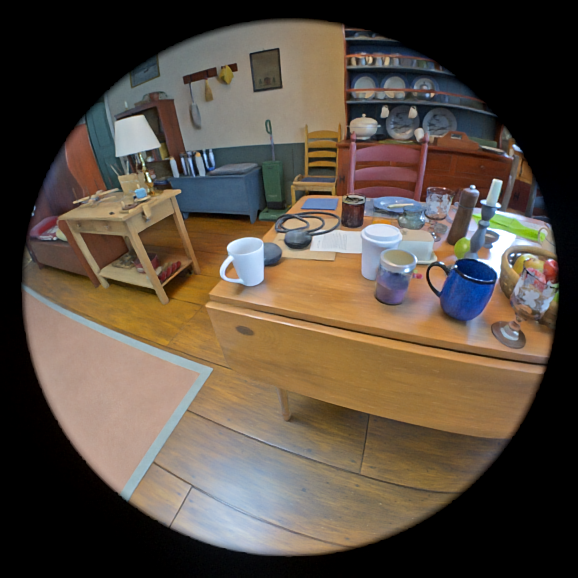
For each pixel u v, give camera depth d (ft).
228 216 10.274
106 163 13.398
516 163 3.783
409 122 6.692
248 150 9.123
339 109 7.232
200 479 2.759
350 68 5.819
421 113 6.445
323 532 2.227
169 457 2.979
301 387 2.083
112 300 5.992
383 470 2.716
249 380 3.926
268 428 3.279
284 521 2.358
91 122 11.503
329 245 2.347
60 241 6.275
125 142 4.103
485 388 1.354
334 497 2.533
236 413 3.483
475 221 2.651
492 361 1.266
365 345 1.502
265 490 2.647
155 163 10.901
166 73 8.027
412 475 2.615
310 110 7.537
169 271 5.669
